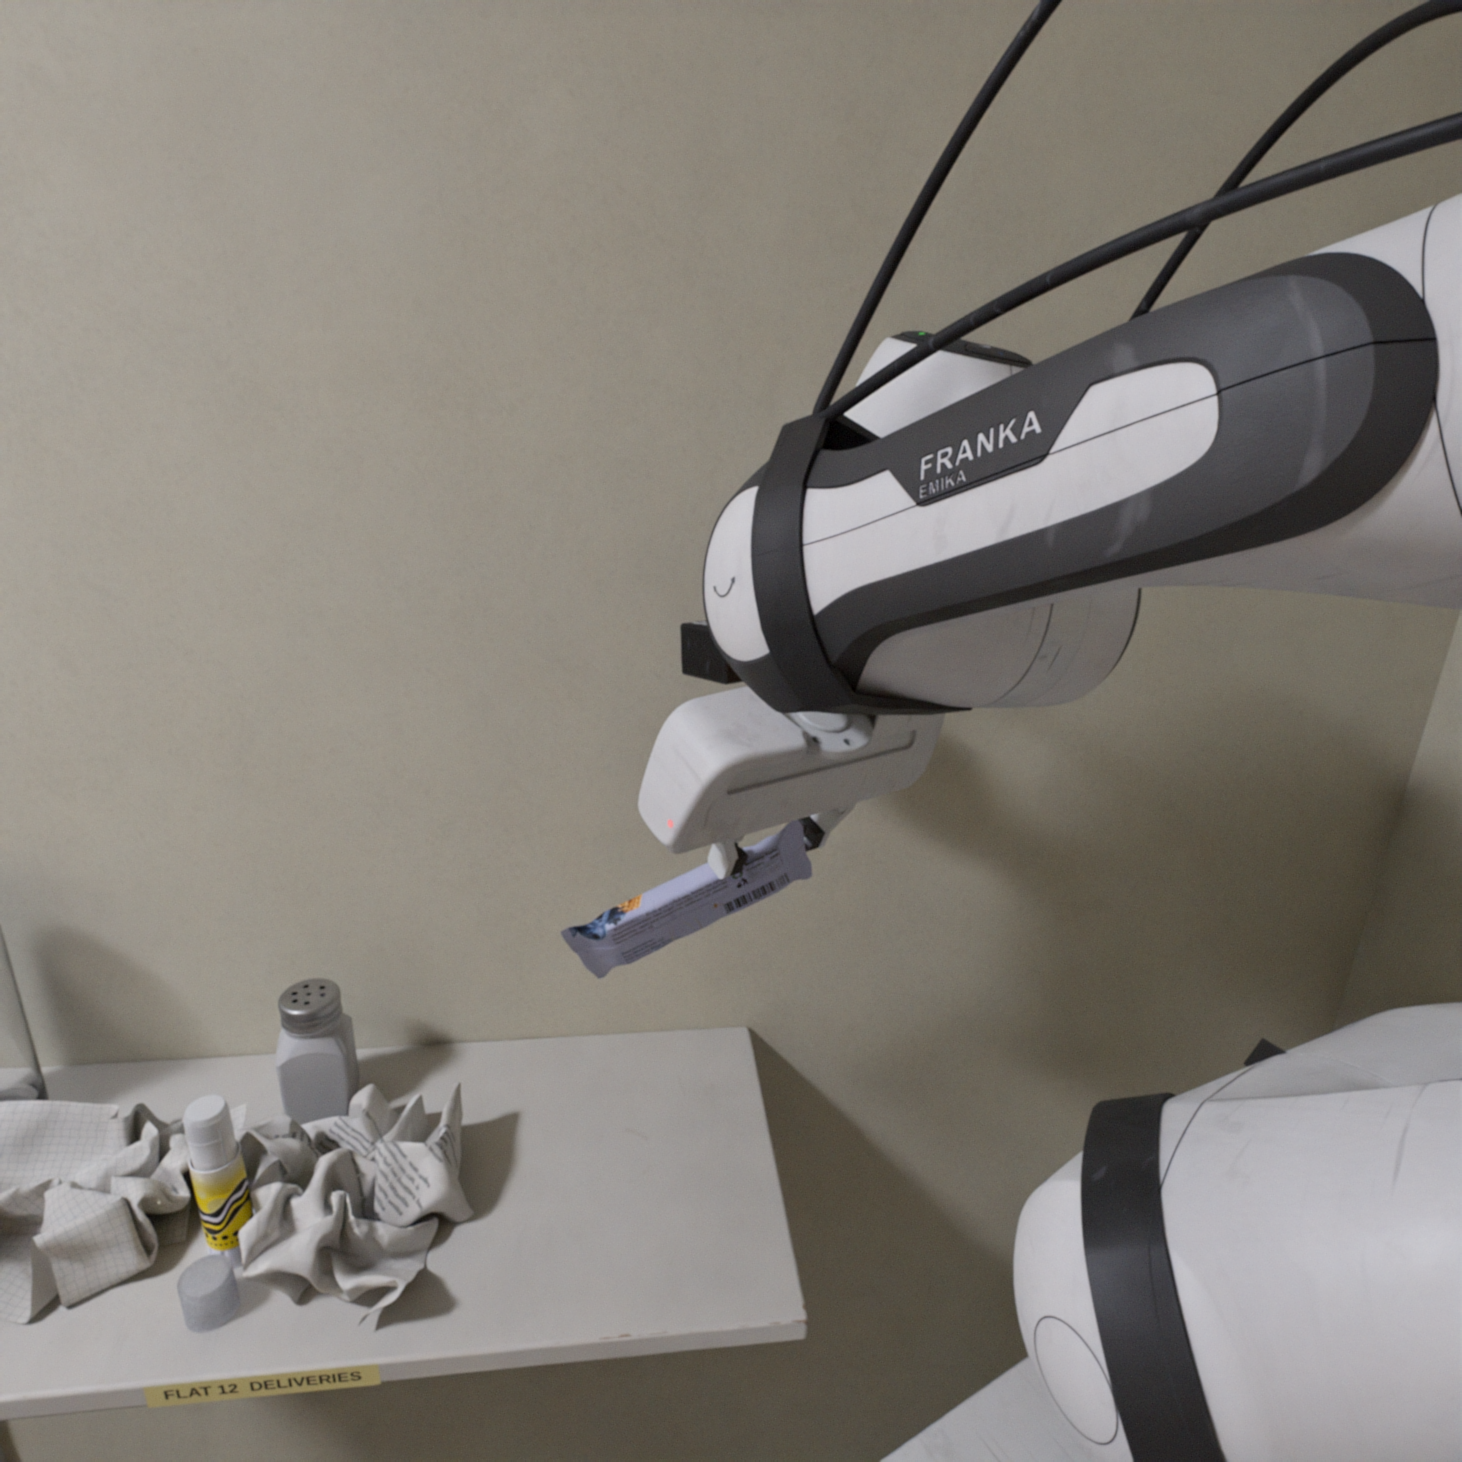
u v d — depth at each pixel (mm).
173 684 642
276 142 541
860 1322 946
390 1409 908
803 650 330
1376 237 206
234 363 578
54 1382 514
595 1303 565
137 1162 605
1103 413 235
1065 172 598
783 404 626
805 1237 896
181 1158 598
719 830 526
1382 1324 235
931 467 281
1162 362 224
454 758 685
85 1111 647
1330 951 851
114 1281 562
